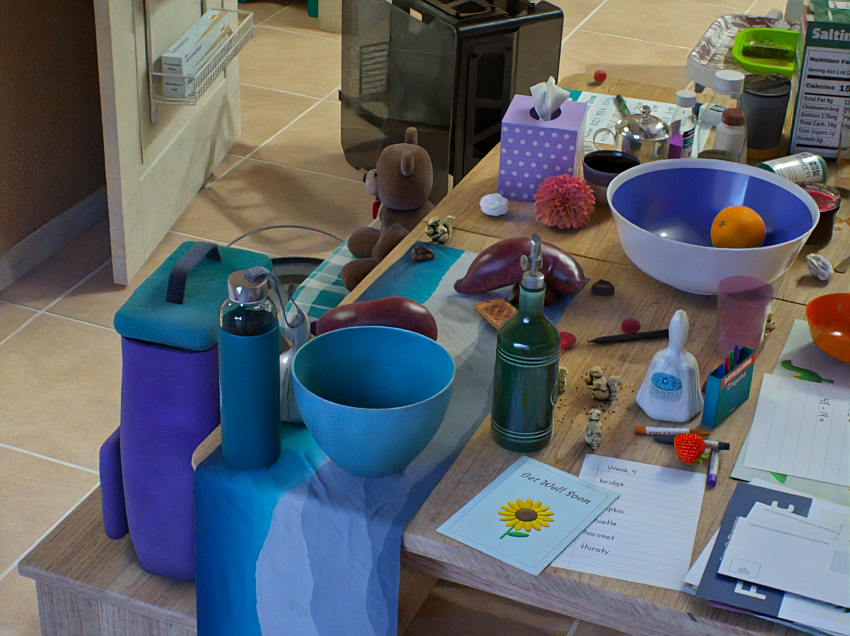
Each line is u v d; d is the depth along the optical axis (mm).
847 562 1671
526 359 1793
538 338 1790
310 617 1824
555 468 1828
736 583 1642
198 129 4079
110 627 2109
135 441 1992
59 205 3837
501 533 1719
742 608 1611
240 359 1730
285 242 3938
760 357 2063
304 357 1814
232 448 1793
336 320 1989
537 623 2737
